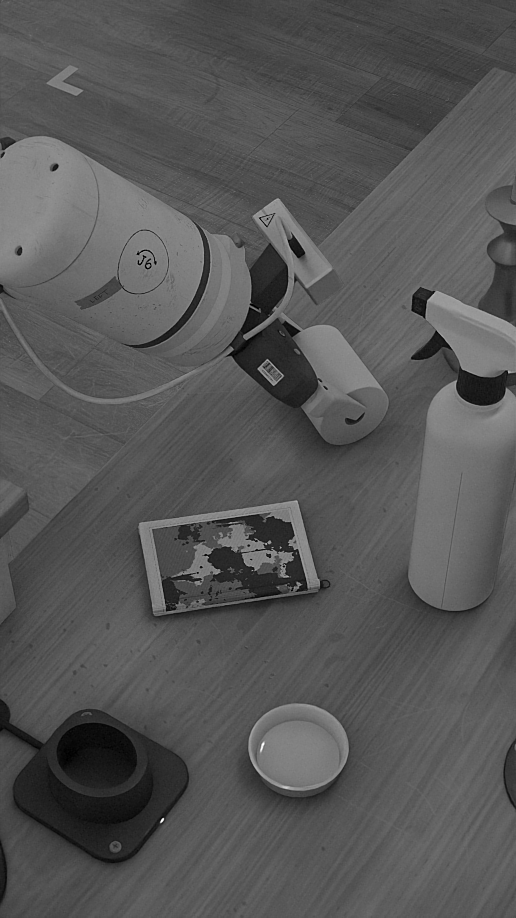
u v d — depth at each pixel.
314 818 0.997
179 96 3.136
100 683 1.068
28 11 3.352
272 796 1.008
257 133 3.050
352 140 3.035
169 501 1.182
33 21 3.325
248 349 1.108
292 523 1.148
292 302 1.338
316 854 0.979
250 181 2.944
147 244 0.981
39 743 1.027
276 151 3.010
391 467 1.207
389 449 1.220
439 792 1.010
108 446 2.470
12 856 0.978
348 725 1.045
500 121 1.523
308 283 1.066
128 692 1.063
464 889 0.964
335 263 1.374
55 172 0.935
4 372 2.585
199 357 1.070
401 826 0.993
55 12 3.350
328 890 0.963
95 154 3.001
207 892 0.961
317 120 3.081
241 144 3.025
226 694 1.062
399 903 0.957
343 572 1.135
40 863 0.974
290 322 1.218
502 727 1.044
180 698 1.059
